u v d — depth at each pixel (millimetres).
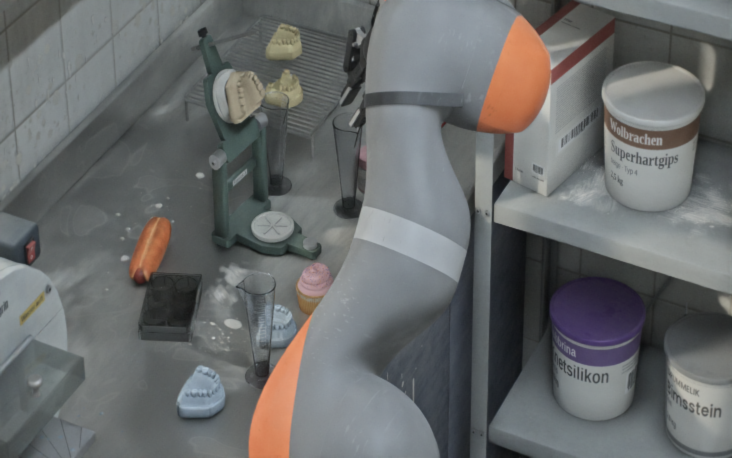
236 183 3328
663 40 3542
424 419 2387
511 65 2394
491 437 3632
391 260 2366
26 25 3280
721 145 3572
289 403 2377
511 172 3471
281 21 3805
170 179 3488
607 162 3421
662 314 3774
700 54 3519
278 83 3602
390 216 2375
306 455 2346
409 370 3403
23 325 2753
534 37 2434
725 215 3391
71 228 3377
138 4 3593
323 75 3750
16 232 2760
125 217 3401
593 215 3394
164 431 2976
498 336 3804
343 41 3744
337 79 3738
